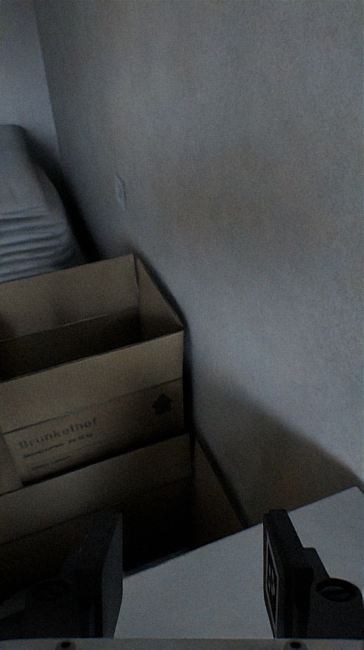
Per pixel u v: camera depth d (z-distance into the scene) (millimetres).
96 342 1383
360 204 483
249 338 814
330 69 474
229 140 705
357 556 525
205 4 669
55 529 1230
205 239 886
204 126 771
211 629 475
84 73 1446
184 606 491
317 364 634
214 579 511
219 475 1199
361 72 438
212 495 1181
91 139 1593
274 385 771
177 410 1210
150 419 1189
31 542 1225
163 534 1441
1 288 1188
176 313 1187
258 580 509
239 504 1107
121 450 1217
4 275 1796
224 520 1133
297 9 496
